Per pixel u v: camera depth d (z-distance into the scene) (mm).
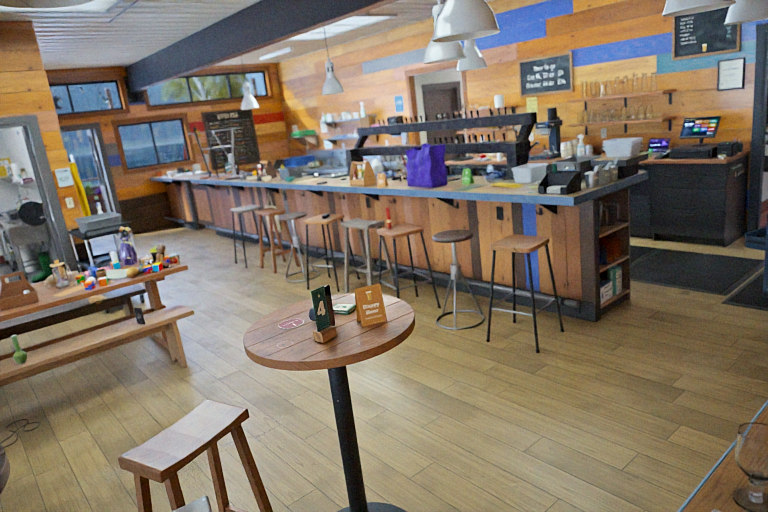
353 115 10428
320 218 5908
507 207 4685
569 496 2519
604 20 6646
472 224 5042
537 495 2551
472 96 8472
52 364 3899
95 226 5920
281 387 3898
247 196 8486
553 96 7424
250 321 5286
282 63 12312
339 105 11105
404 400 3521
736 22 3429
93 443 3473
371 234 6275
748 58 5630
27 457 3406
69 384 4385
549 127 7026
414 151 5261
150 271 4474
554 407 3235
